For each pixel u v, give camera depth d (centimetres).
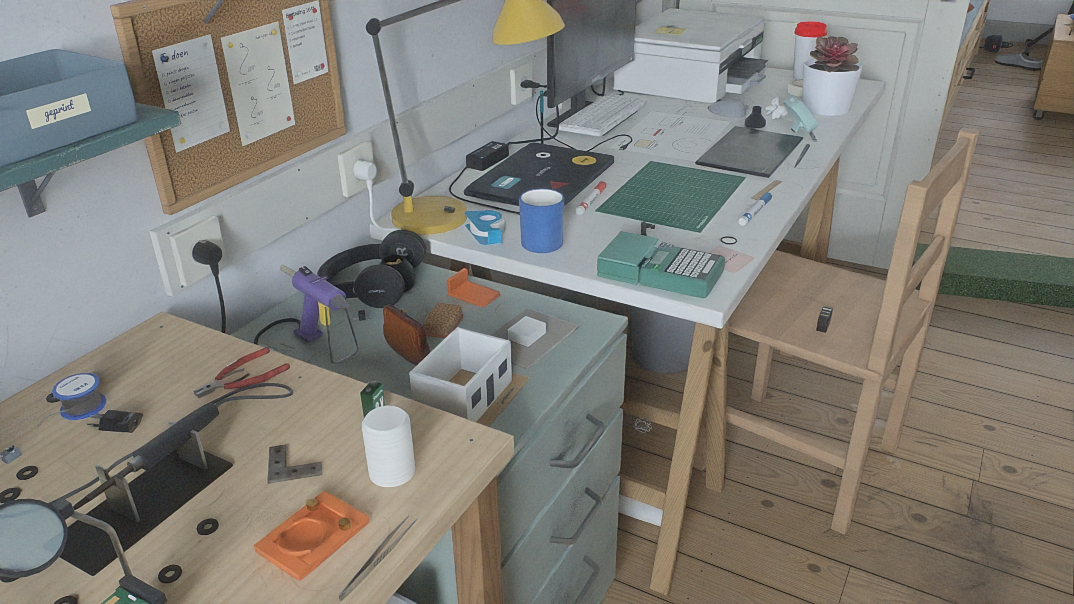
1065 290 274.0
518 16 144.6
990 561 186.3
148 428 103.9
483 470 96.7
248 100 134.4
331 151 153.9
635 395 239.9
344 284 146.2
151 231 125.3
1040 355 253.6
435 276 156.6
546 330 139.5
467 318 143.7
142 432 103.2
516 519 121.6
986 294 281.4
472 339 126.6
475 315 144.5
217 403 98.8
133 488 93.9
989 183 365.0
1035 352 255.0
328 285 129.6
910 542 191.3
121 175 119.4
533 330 136.1
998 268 288.8
